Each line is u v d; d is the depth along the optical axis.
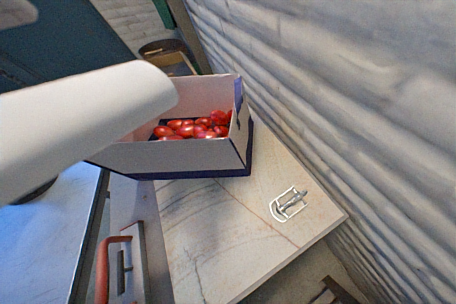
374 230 0.417
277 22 0.324
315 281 0.893
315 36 0.256
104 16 1.773
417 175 0.225
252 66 0.543
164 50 2.270
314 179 0.497
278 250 0.387
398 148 0.229
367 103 0.238
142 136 0.540
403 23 0.155
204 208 0.456
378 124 0.239
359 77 0.224
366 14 0.178
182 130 0.526
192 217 0.442
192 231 0.420
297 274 0.914
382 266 0.473
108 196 1.052
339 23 0.212
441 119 0.168
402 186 0.259
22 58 1.725
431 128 0.181
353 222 0.503
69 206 0.520
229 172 0.486
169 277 0.365
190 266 0.375
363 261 0.590
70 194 0.546
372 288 0.659
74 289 0.398
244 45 0.515
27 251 0.446
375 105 0.228
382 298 0.625
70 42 1.814
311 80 0.320
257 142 0.596
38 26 1.627
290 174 0.509
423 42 0.150
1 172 0.101
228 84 0.493
